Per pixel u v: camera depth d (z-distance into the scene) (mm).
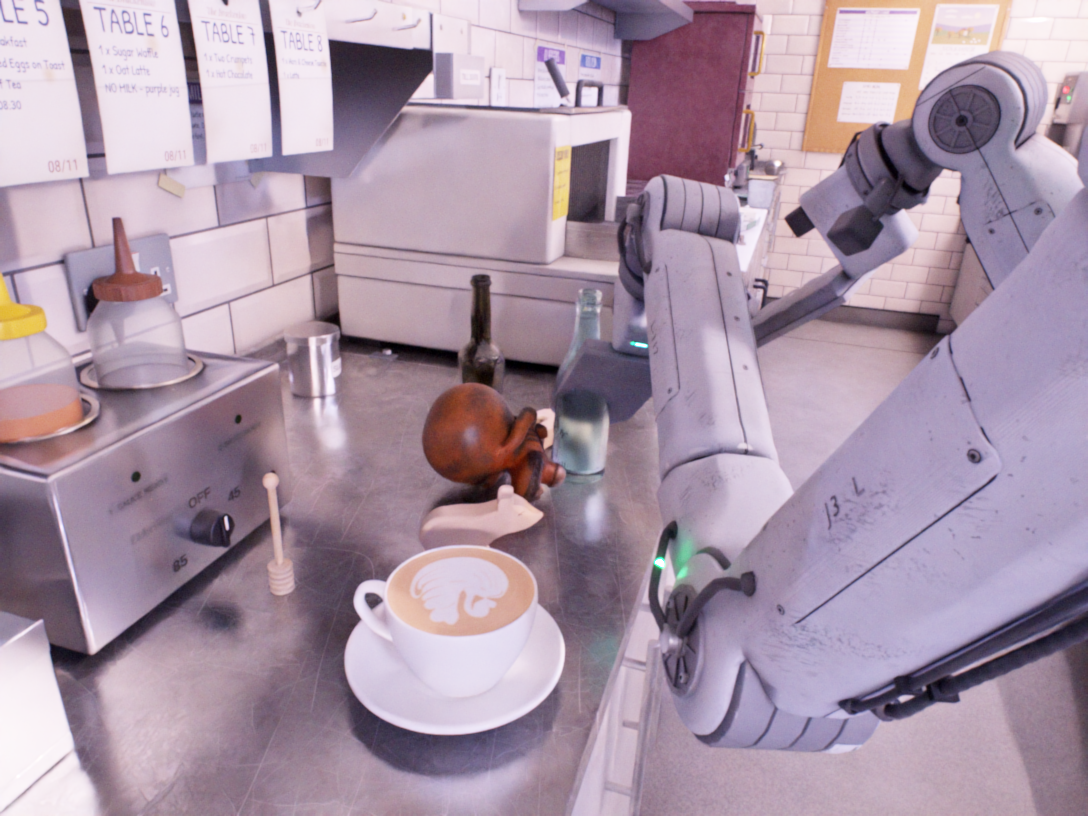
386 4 767
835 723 368
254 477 706
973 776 1606
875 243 589
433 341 1210
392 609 517
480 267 1139
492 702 530
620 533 756
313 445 912
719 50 2846
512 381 1134
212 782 473
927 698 306
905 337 4572
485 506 689
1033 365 199
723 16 2801
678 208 603
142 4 479
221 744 500
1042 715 1774
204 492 644
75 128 448
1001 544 225
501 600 530
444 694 538
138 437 566
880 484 256
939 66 4180
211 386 654
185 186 951
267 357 1137
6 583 556
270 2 591
